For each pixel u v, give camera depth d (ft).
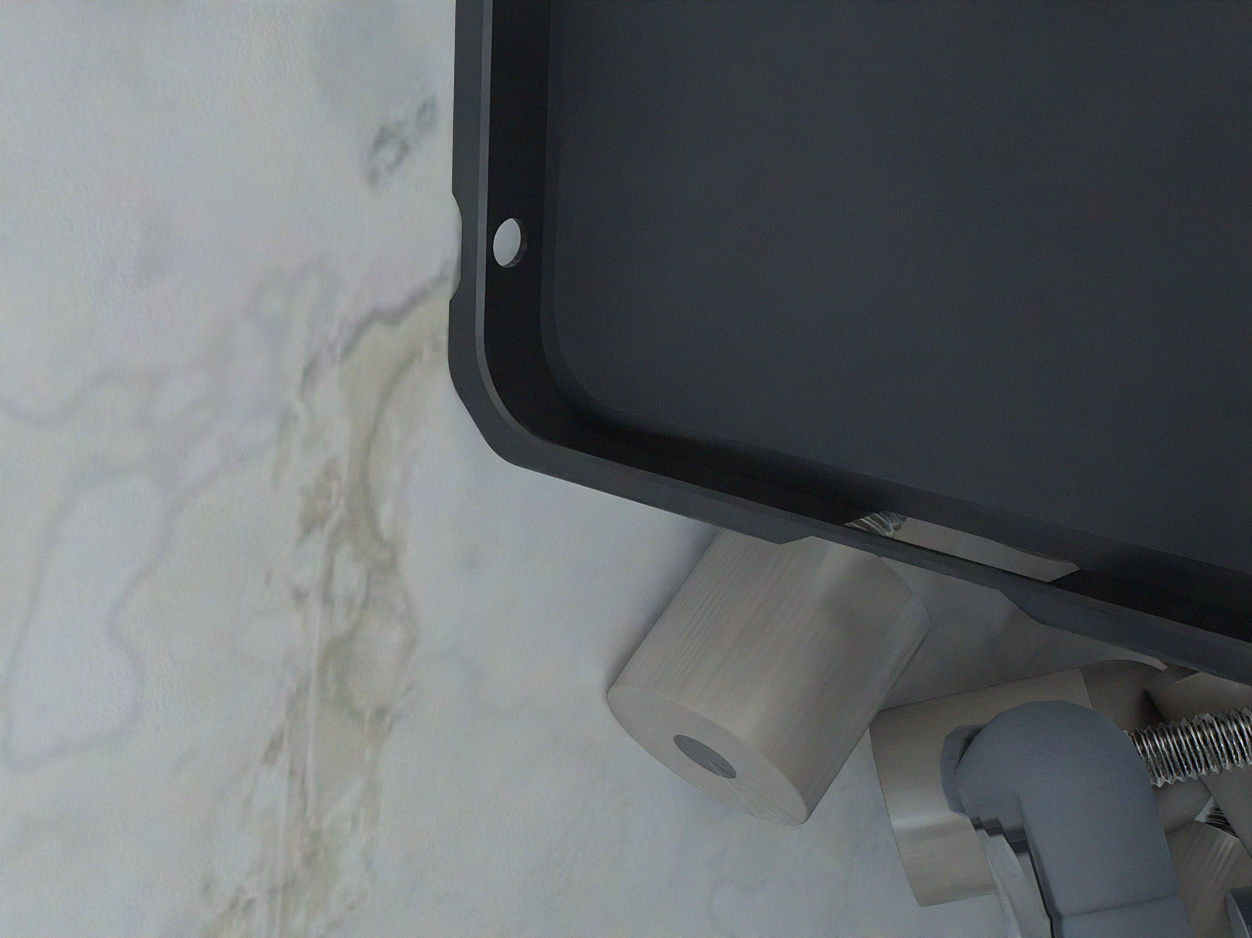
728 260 0.648
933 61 0.579
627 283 0.683
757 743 0.742
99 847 0.667
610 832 0.833
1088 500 0.570
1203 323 0.534
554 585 0.774
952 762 0.625
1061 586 0.547
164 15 0.604
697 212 0.654
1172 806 0.945
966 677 0.974
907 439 0.611
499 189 0.689
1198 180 0.527
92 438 0.625
